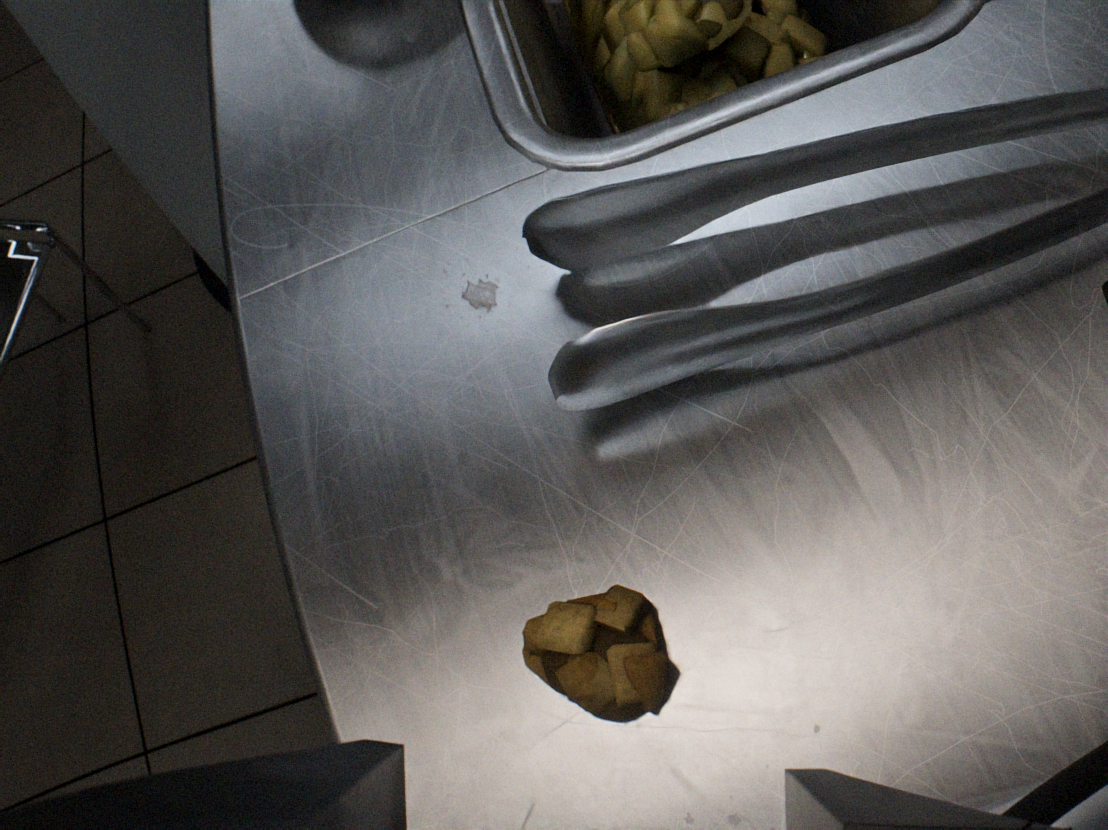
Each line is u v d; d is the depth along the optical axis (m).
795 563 0.254
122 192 1.377
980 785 0.225
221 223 0.305
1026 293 0.298
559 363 0.253
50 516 1.086
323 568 0.246
